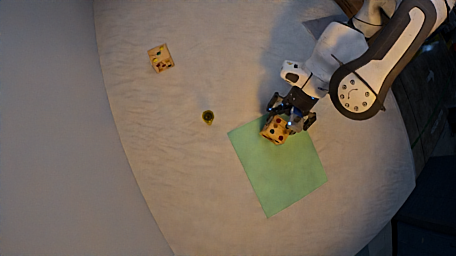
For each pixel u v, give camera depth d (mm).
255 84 596
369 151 562
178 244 510
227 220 526
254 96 589
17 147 159
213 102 584
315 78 328
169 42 620
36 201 160
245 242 514
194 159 556
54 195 204
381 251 1189
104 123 494
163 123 572
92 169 347
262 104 585
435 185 923
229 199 537
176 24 634
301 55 618
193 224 523
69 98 349
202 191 541
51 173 218
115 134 541
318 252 502
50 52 298
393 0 268
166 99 585
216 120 575
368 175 547
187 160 555
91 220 264
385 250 1186
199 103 584
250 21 639
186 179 546
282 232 519
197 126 572
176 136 566
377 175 546
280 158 554
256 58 612
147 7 651
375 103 192
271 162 552
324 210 529
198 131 569
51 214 178
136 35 627
